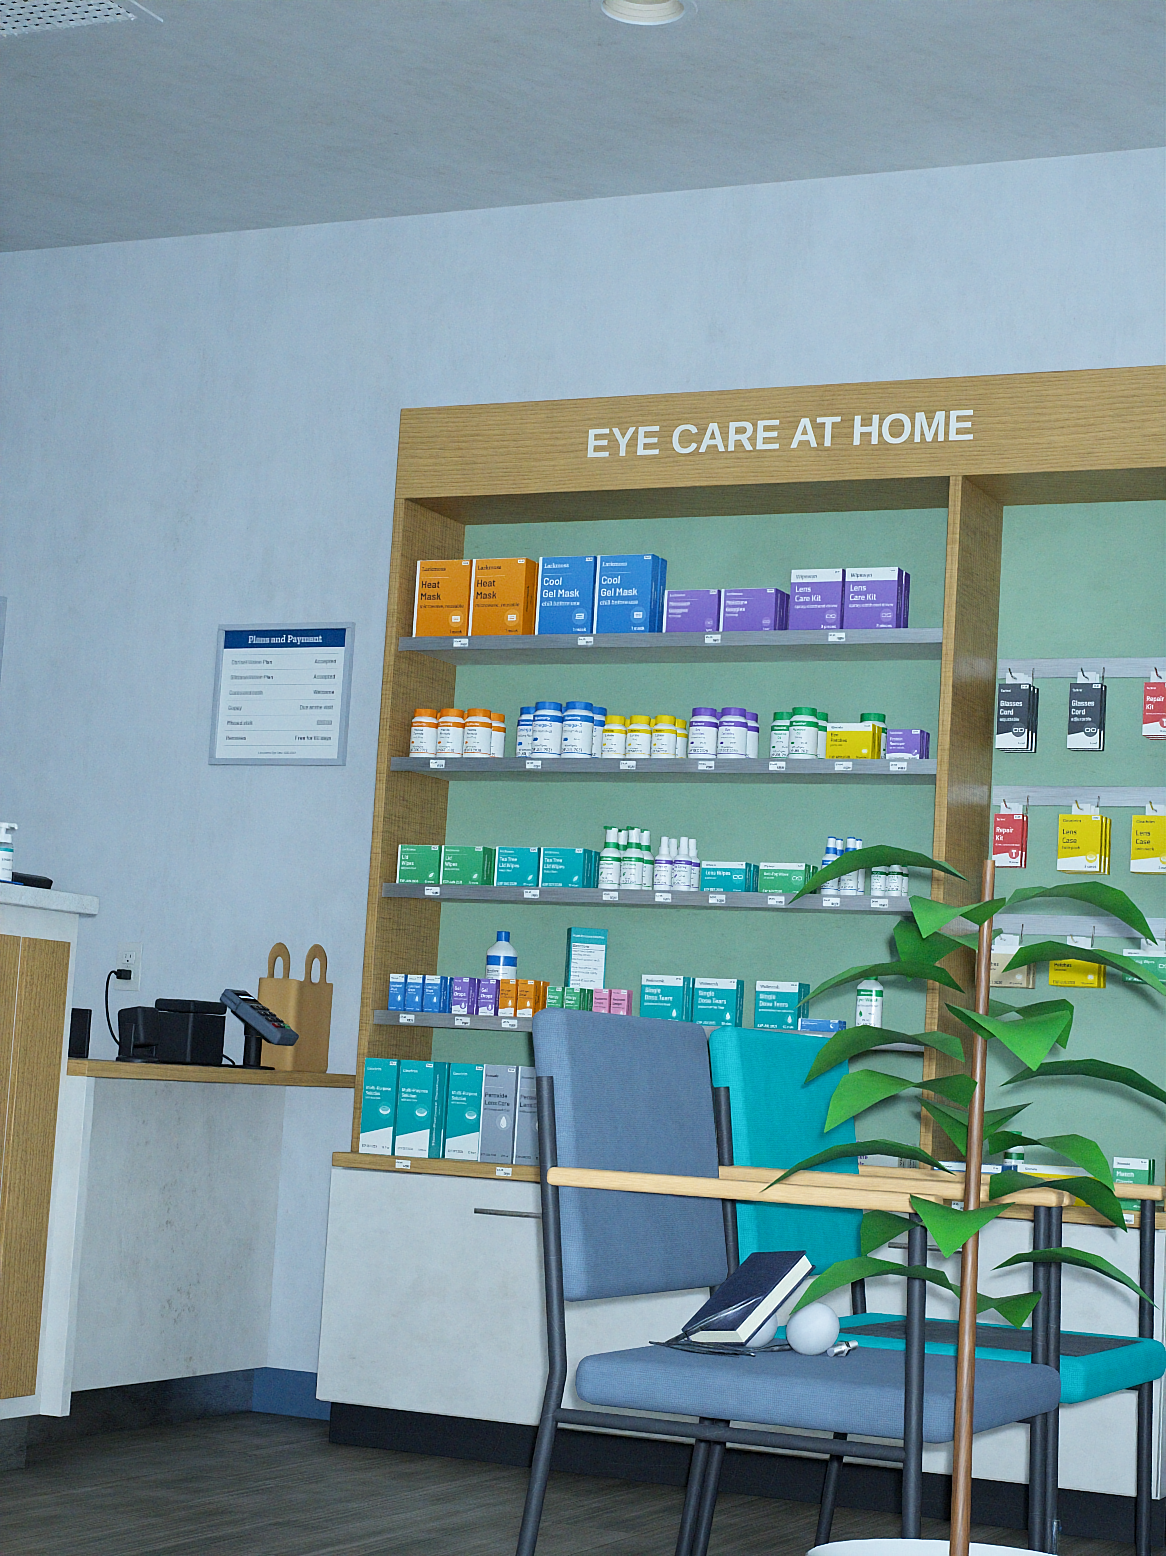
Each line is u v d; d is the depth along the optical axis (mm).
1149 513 5581
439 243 6389
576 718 5794
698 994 5650
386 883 5910
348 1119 6206
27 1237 5121
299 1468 5379
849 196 5966
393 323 6415
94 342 6771
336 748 6323
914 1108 5635
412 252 6417
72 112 5861
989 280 5807
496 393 6276
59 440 6779
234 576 6514
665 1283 3587
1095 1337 4032
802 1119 4119
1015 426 5424
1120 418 5336
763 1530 4954
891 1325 4033
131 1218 5735
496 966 5958
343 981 6255
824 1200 3205
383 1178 5720
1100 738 5431
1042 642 5642
